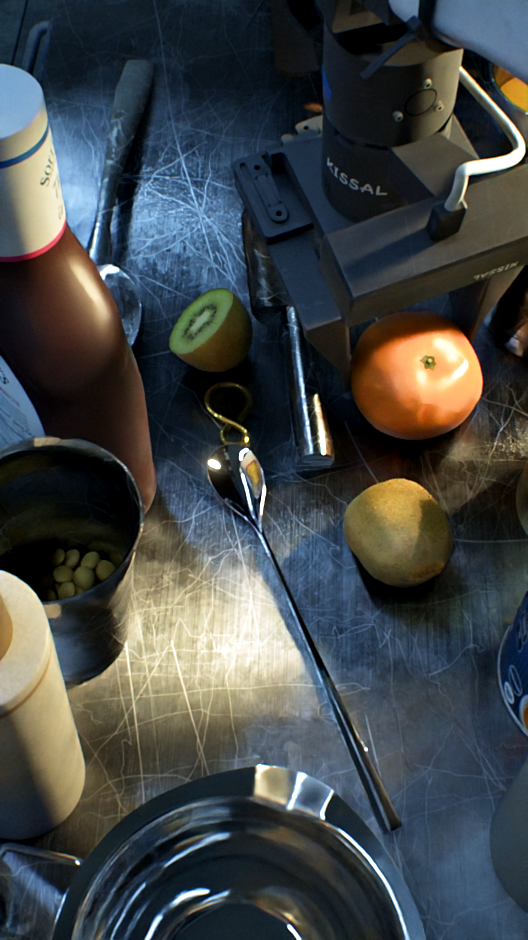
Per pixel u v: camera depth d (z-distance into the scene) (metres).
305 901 0.484
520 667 0.516
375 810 0.513
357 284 0.437
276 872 0.487
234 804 0.458
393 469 0.615
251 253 0.675
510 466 0.618
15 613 0.402
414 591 0.576
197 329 0.626
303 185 0.557
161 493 0.602
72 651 0.507
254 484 0.603
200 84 0.776
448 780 0.525
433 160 0.477
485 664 0.556
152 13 0.815
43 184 0.426
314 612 0.568
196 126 0.754
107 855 0.438
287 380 0.625
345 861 0.461
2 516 0.511
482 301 0.591
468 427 0.631
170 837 0.468
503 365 0.655
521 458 0.621
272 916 0.489
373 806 0.514
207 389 0.639
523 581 0.581
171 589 0.572
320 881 0.478
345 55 0.459
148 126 0.752
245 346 0.626
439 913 0.493
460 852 0.507
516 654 0.519
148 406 0.632
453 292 0.620
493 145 0.753
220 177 0.729
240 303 0.623
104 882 0.443
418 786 0.523
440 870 0.503
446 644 0.561
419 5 0.378
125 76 0.770
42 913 0.488
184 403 0.634
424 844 0.509
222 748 0.529
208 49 0.796
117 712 0.537
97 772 0.521
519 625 0.515
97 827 0.508
